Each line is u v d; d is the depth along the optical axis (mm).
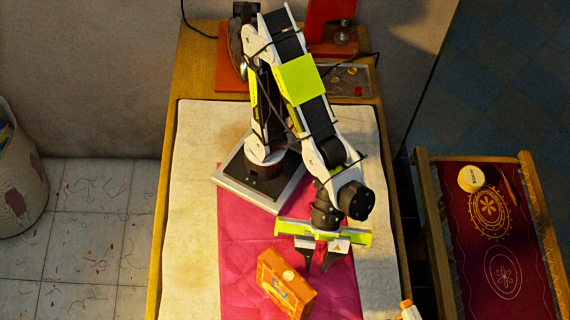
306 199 1260
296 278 1010
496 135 2499
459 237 1359
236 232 1196
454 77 2693
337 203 954
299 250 1021
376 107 1447
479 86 2675
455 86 2657
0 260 1933
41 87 1861
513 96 2661
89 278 1936
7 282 1887
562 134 2547
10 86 1845
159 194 1253
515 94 2671
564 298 1265
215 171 1283
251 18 1521
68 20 1613
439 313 1724
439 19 1667
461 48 2828
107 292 1913
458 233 1365
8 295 1858
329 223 996
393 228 1240
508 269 1316
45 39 1671
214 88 1451
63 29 1642
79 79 1839
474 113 2565
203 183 1262
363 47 1592
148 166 2238
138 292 1926
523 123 2561
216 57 1518
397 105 2019
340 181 944
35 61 1750
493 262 1324
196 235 1185
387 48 1773
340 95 1470
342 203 934
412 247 2008
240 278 1136
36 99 1913
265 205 1221
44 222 2045
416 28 1699
